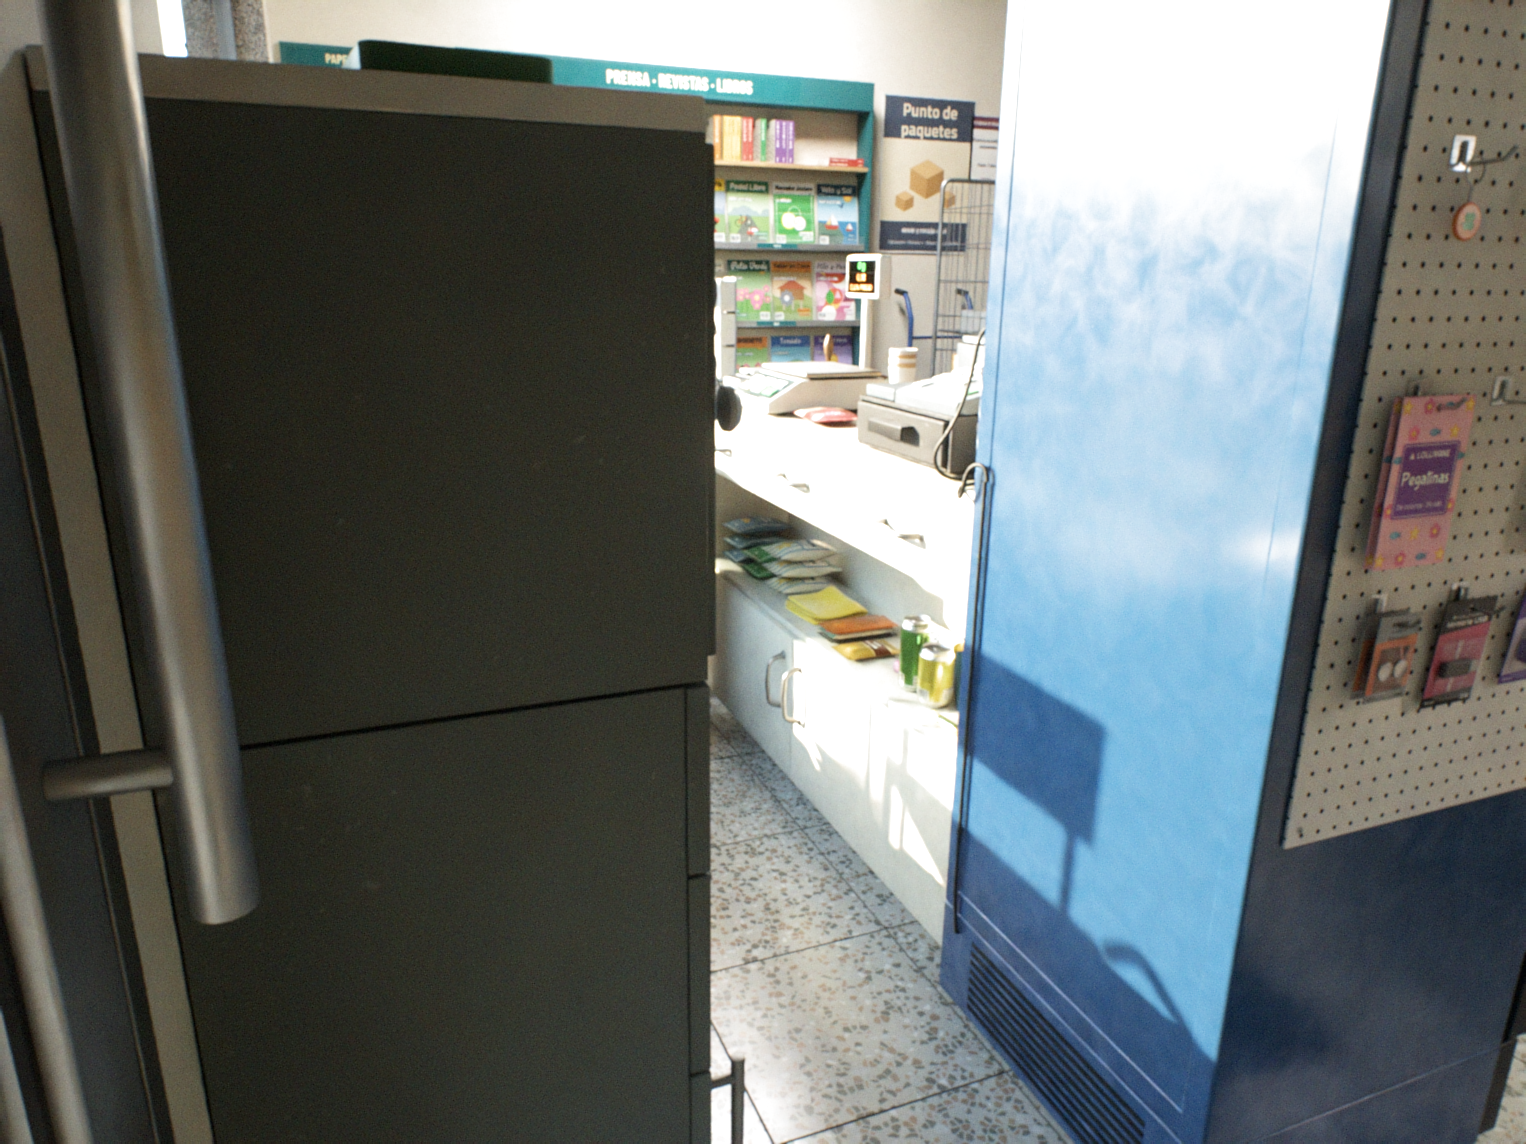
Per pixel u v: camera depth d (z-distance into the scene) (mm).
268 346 546
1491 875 1303
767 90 4490
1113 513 1267
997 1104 1577
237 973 631
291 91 519
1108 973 1363
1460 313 1003
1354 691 1074
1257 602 1076
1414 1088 1373
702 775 719
